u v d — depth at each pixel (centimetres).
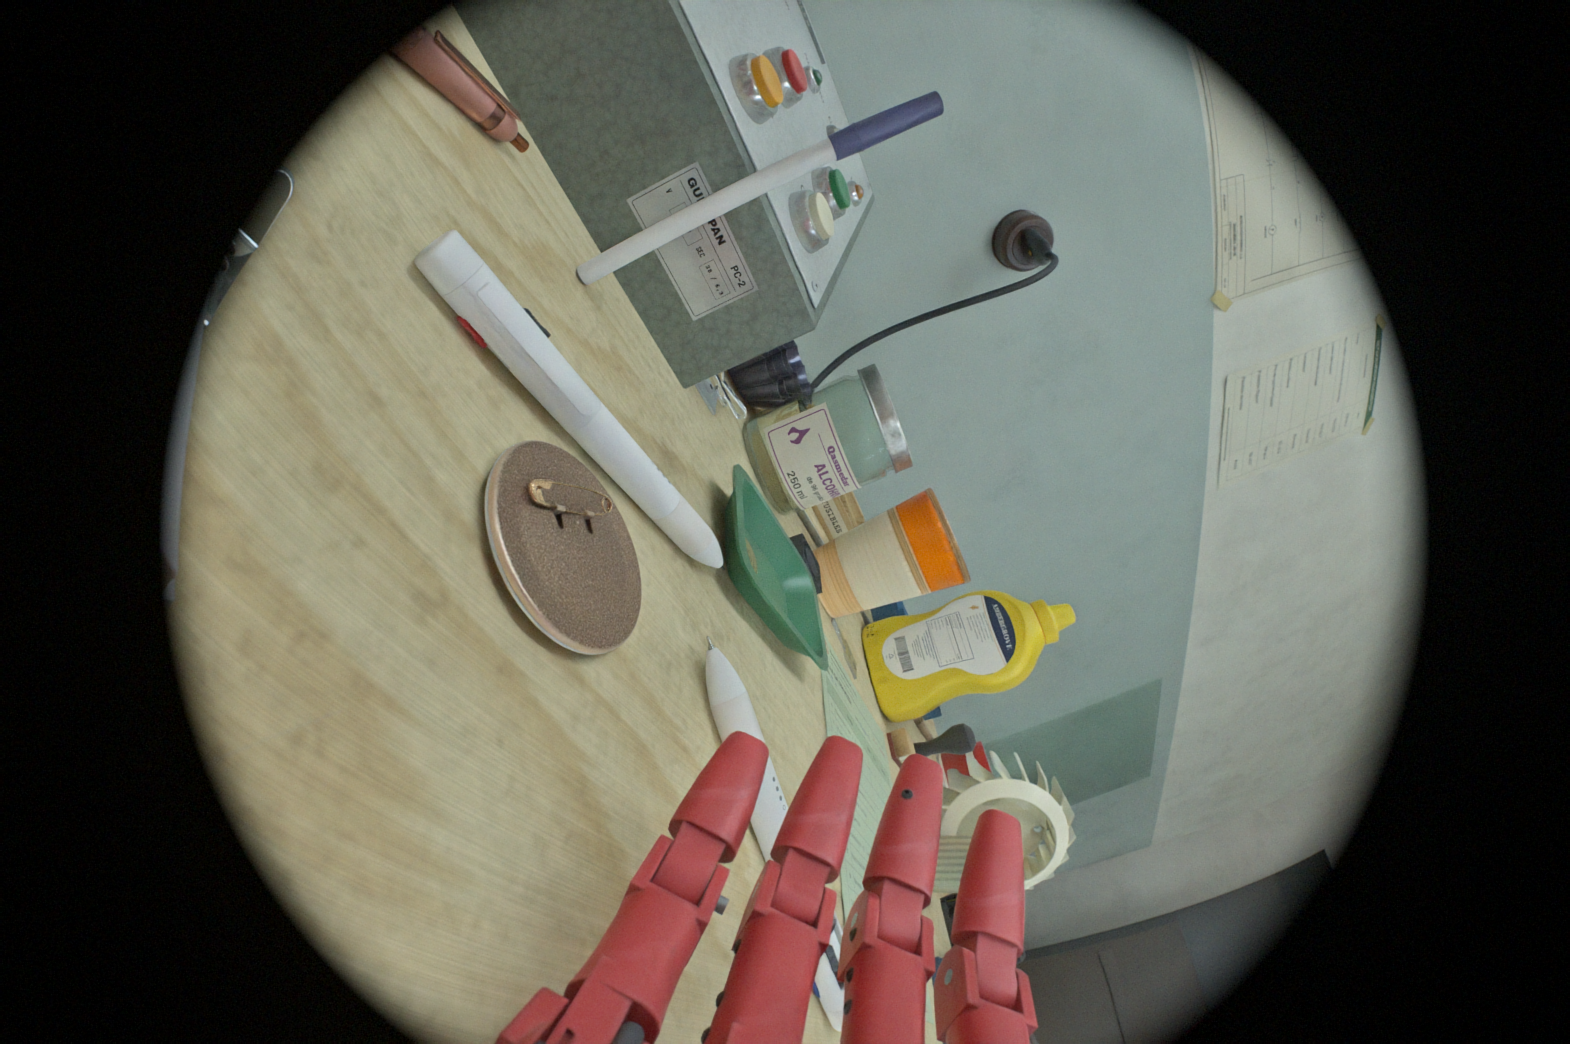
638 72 19.5
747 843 17.6
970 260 57.5
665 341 26.8
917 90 46.9
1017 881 10.7
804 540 37.4
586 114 20.3
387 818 7.4
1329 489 82.0
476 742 9.5
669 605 18.6
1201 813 176.0
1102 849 186.9
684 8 18.7
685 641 18.7
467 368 12.8
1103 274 58.9
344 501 8.6
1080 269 58.4
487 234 15.5
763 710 23.2
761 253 24.5
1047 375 66.7
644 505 18.4
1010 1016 8.2
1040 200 53.7
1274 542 89.2
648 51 19.1
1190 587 94.9
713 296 25.5
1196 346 64.9
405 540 9.6
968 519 81.0
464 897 8.0
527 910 9.0
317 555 7.8
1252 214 54.2
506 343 13.4
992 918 9.9
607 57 19.1
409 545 9.6
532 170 19.8
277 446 7.6
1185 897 174.8
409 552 9.6
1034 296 60.3
